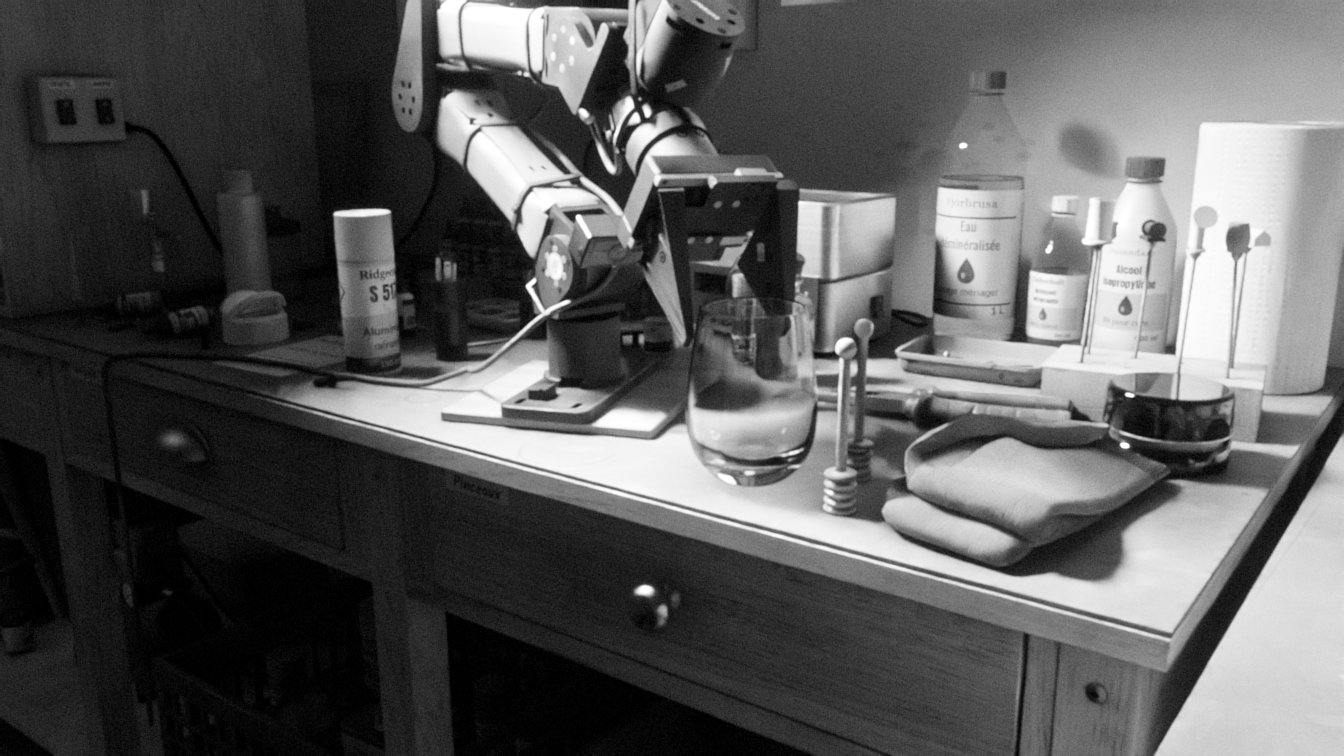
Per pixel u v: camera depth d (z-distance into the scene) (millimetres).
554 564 854
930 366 1031
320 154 1855
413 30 1007
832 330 1092
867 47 1279
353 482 993
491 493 881
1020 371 987
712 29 756
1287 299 943
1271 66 1043
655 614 758
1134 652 565
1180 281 1128
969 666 657
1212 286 974
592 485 772
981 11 1194
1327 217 930
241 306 1173
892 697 694
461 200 1730
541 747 1313
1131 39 1111
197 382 1056
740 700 773
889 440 852
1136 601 585
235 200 1261
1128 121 1128
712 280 1164
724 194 760
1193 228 837
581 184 967
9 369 1378
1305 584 603
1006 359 1079
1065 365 900
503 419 891
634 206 769
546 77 883
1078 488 682
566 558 845
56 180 1343
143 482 1228
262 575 1948
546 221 914
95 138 1337
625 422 872
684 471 787
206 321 1236
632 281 916
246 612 1945
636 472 786
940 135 1248
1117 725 610
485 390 967
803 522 694
